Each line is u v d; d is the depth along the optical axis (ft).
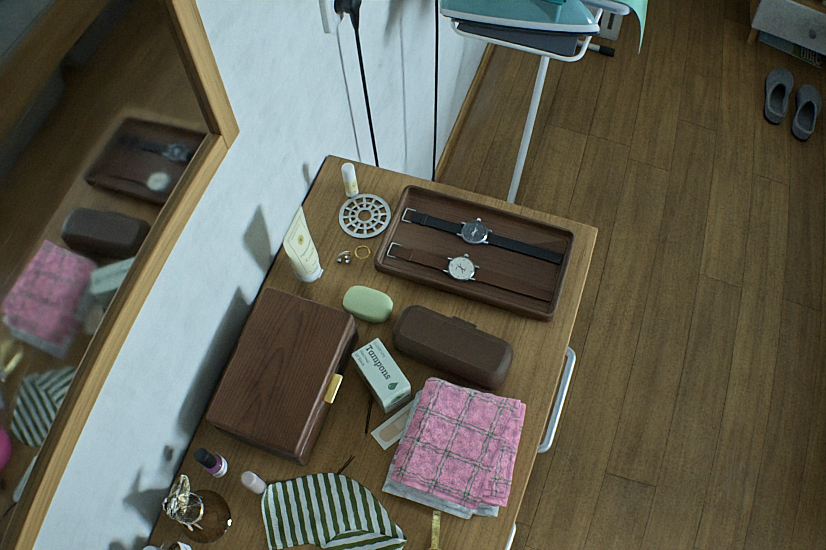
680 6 7.972
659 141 6.958
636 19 7.839
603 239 6.438
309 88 3.215
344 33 3.405
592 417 5.670
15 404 1.705
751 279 6.195
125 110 1.862
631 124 7.066
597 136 6.997
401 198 3.474
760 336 5.926
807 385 5.681
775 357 5.825
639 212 6.564
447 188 3.580
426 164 6.199
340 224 3.490
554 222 3.470
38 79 1.464
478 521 2.823
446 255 3.380
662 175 6.759
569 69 7.442
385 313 3.210
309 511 2.855
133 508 2.626
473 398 2.938
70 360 1.933
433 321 3.066
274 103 2.906
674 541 5.147
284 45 2.810
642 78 7.375
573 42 3.778
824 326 5.937
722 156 6.862
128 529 2.617
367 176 3.631
